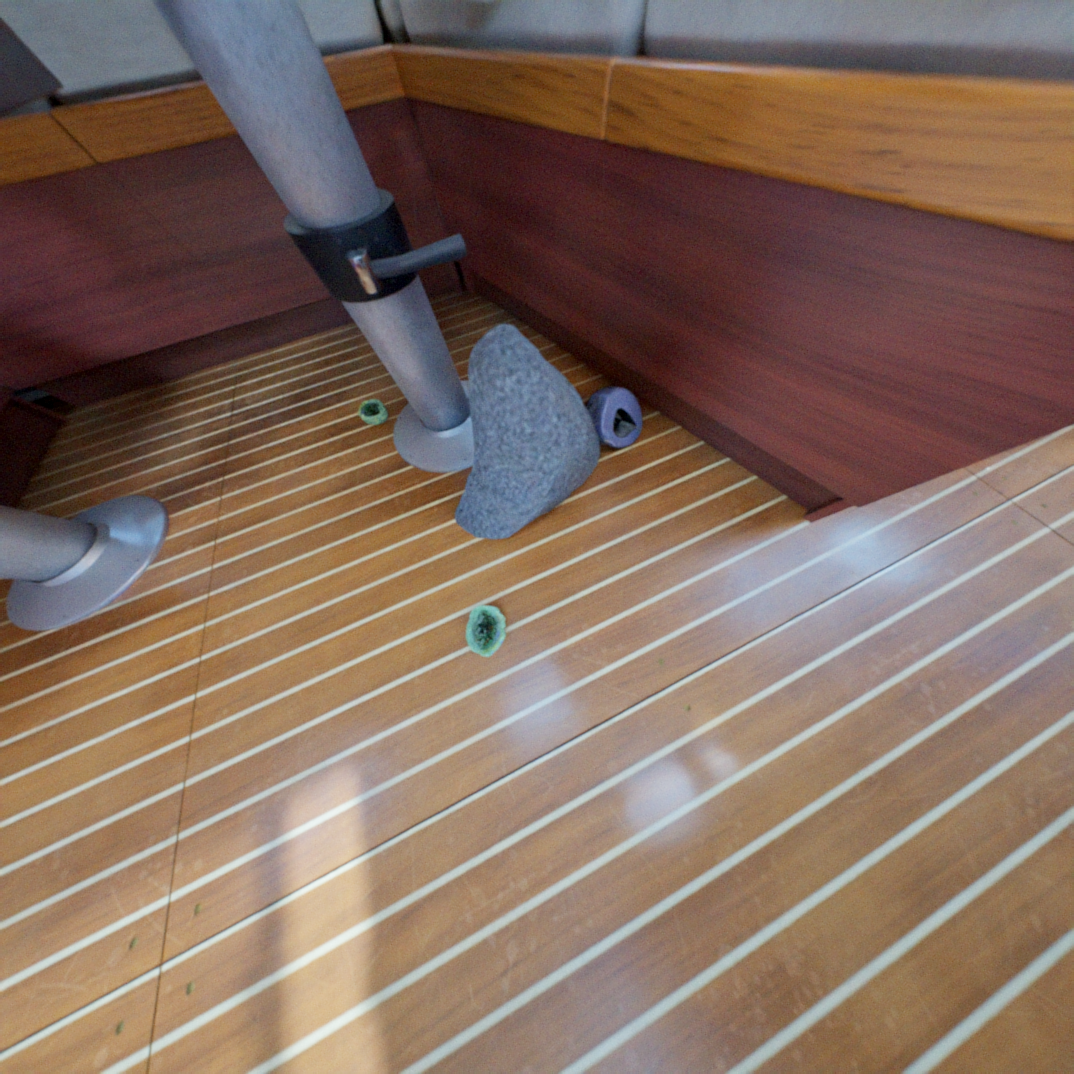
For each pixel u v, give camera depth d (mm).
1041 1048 210
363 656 365
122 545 446
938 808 269
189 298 552
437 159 502
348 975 249
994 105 148
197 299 557
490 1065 224
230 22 161
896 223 195
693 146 243
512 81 321
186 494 507
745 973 235
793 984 231
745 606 359
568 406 289
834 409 288
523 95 321
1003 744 285
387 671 355
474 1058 226
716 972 236
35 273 460
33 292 475
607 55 258
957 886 247
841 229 215
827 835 266
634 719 316
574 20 268
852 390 268
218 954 260
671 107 238
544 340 632
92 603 415
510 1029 231
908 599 350
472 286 731
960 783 275
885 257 207
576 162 329
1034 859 251
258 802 307
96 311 518
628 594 376
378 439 533
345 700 344
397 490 478
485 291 707
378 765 314
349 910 266
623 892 259
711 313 319
